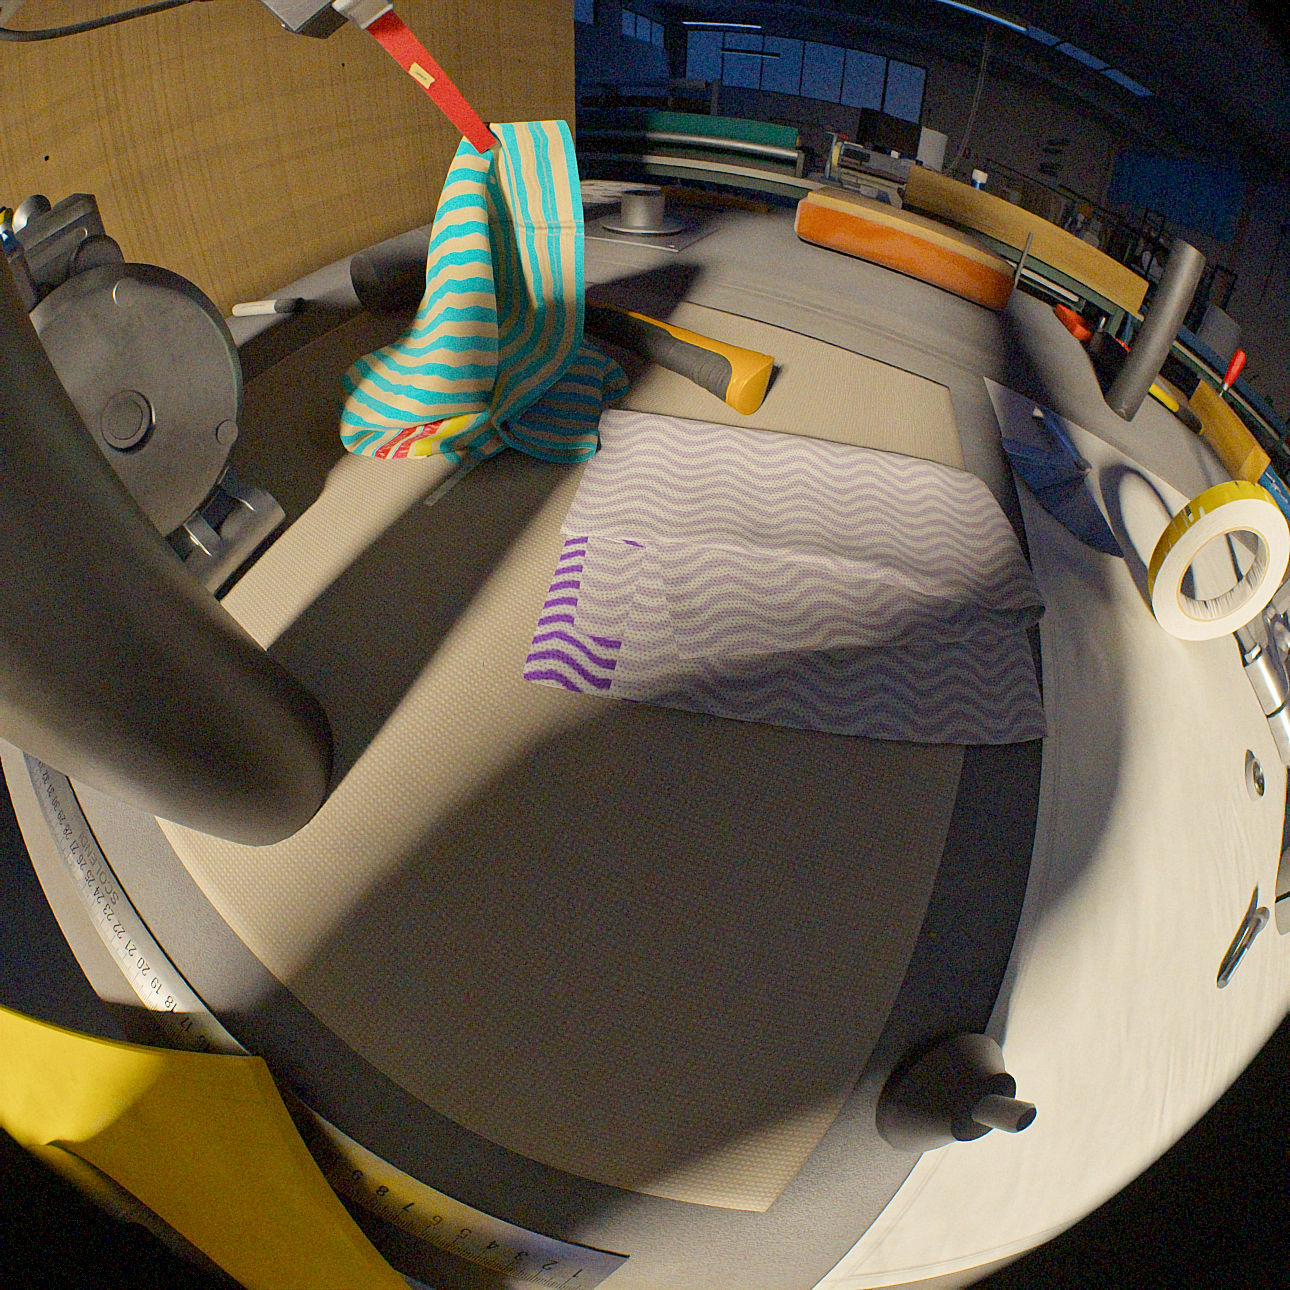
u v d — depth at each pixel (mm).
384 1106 63
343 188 543
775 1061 78
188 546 182
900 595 188
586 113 1730
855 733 152
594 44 6612
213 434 178
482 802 142
